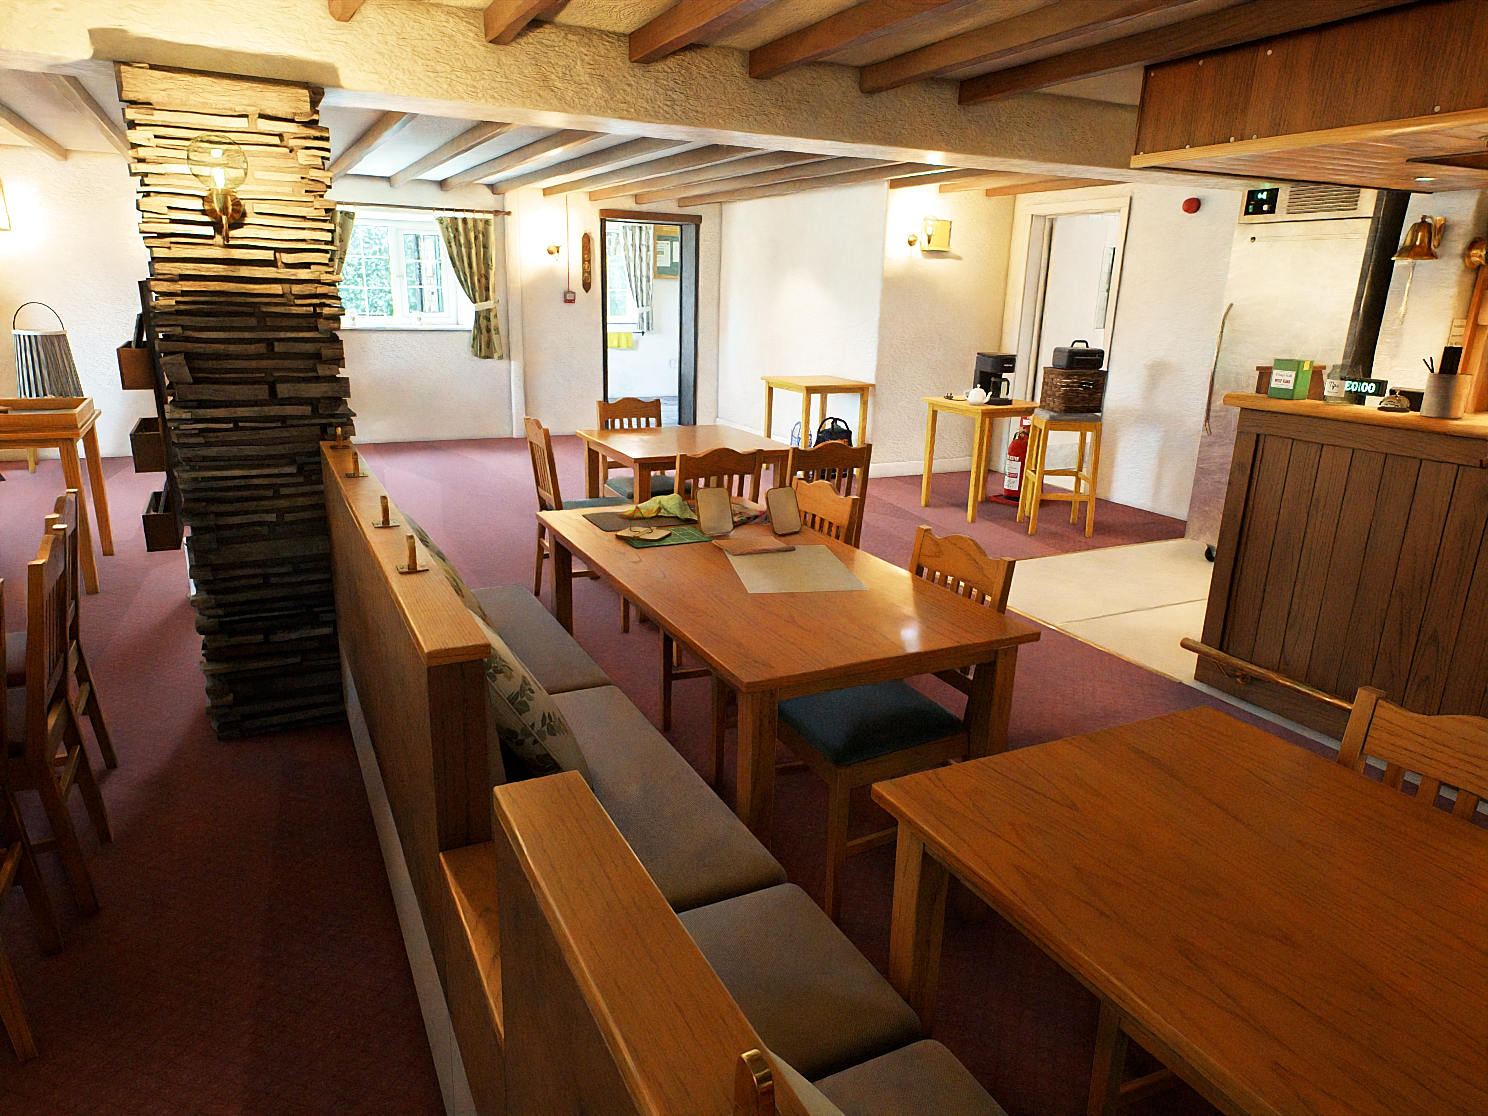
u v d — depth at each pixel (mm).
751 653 1923
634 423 10189
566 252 8878
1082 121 4035
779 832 2661
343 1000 2014
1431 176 3713
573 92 3115
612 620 4278
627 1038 662
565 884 826
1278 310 4842
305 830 2616
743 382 9383
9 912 2269
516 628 2860
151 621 4123
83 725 3182
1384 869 1261
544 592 4636
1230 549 3606
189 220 2709
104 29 2566
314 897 2339
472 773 1406
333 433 2986
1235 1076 921
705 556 2596
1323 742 3300
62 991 2027
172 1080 1813
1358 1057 950
